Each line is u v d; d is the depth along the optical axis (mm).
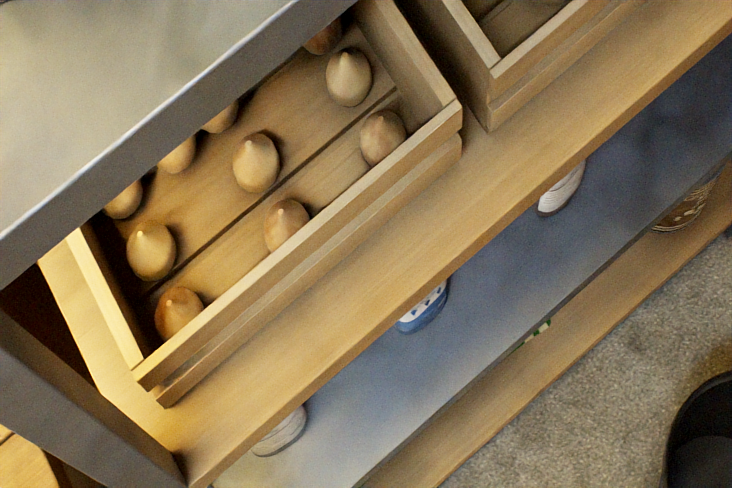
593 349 1692
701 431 1607
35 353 502
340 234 763
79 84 407
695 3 835
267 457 1167
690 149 1223
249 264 799
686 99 1243
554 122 817
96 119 402
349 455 1158
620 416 1656
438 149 775
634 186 1217
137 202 805
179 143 426
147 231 769
